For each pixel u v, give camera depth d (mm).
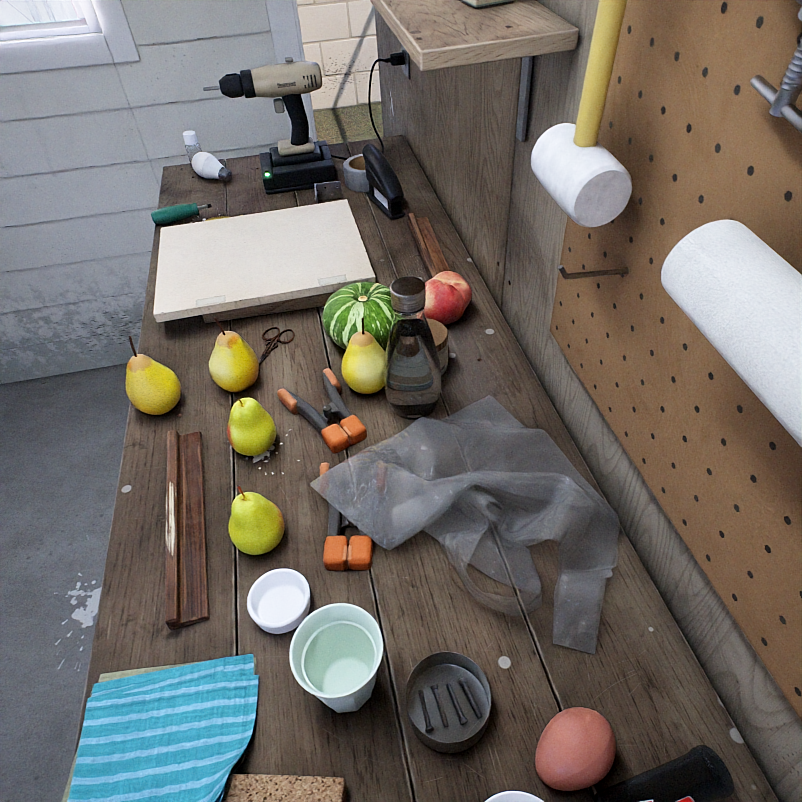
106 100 1786
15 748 1448
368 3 3864
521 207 907
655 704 617
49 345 2298
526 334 988
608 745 546
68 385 2338
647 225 544
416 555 747
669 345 545
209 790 572
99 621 710
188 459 865
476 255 1188
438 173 1368
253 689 642
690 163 473
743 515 489
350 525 779
